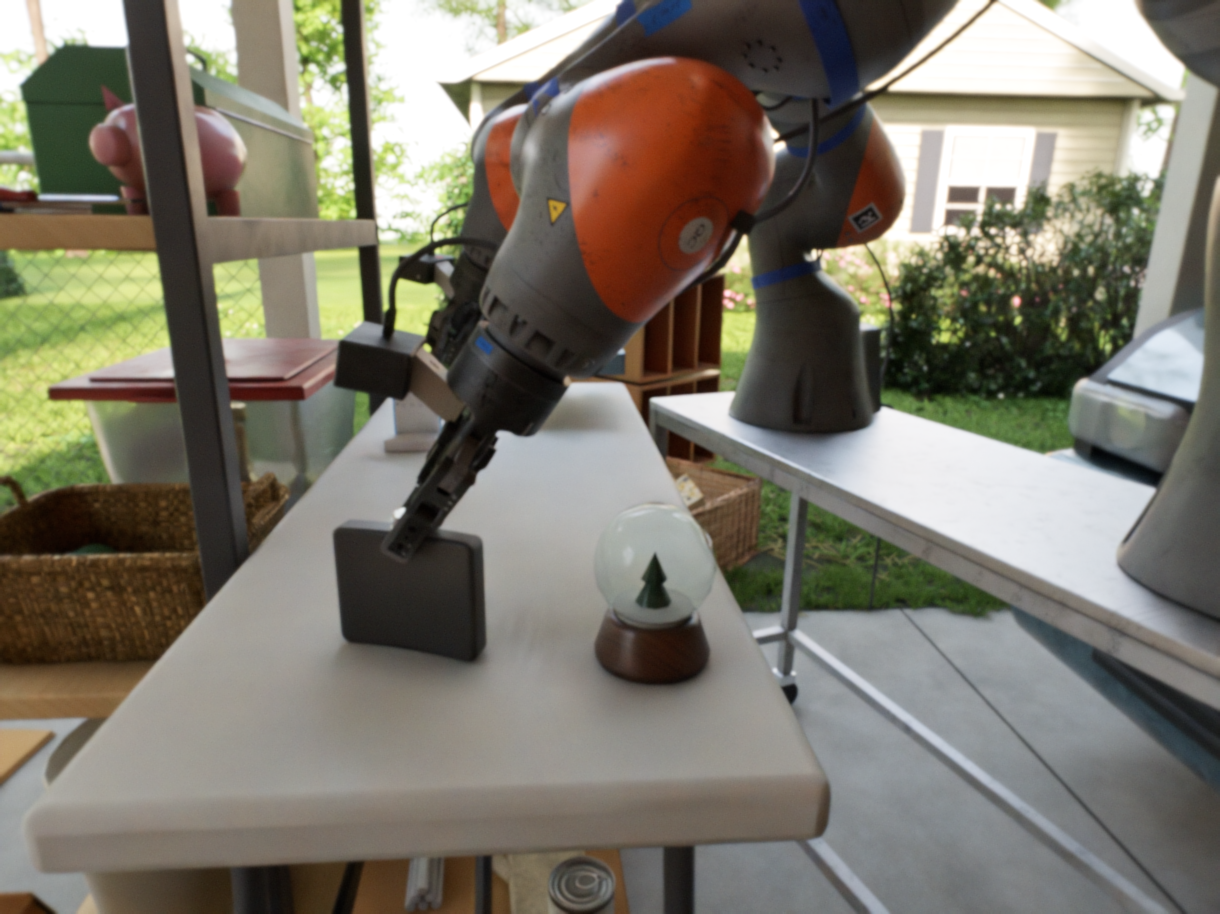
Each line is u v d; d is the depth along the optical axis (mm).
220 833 435
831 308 1223
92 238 677
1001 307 5104
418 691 543
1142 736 1706
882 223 1186
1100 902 1283
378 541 572
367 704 528
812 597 2270
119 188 946
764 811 457
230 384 1048
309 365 1190
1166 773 1590
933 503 926
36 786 1514
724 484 2642
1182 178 1869
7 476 923
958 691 1863
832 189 1138
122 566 802
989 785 1251
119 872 953
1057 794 1527
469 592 558
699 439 1308
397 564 574
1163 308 1930
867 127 1088
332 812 439
